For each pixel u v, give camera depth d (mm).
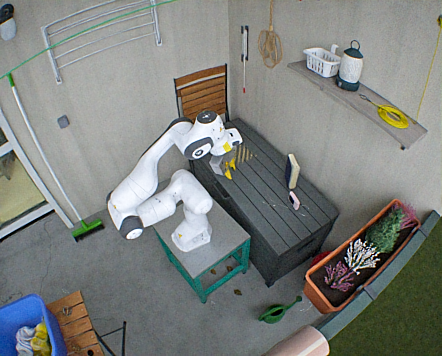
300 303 1644
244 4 1417
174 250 1391
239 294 1708
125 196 897
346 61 885
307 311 1602
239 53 1748
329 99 1247
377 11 747
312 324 1537
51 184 1728
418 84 762
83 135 1658
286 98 1551
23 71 1109
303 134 1565
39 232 2026
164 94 1822
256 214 1486
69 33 1148
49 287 1688
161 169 2290
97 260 1875
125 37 1375
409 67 762
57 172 1702
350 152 1278
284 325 1550
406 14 643
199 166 1956
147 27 1405
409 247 802
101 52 1354
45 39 1048
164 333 1530
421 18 596
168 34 1515
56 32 1092
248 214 1488
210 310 1642
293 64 1112
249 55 1661
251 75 1756
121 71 1520
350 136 1231
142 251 1936
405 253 789
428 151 844
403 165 996
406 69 779
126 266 1851
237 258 1748
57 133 1521
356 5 813
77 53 1265
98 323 1543
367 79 980
